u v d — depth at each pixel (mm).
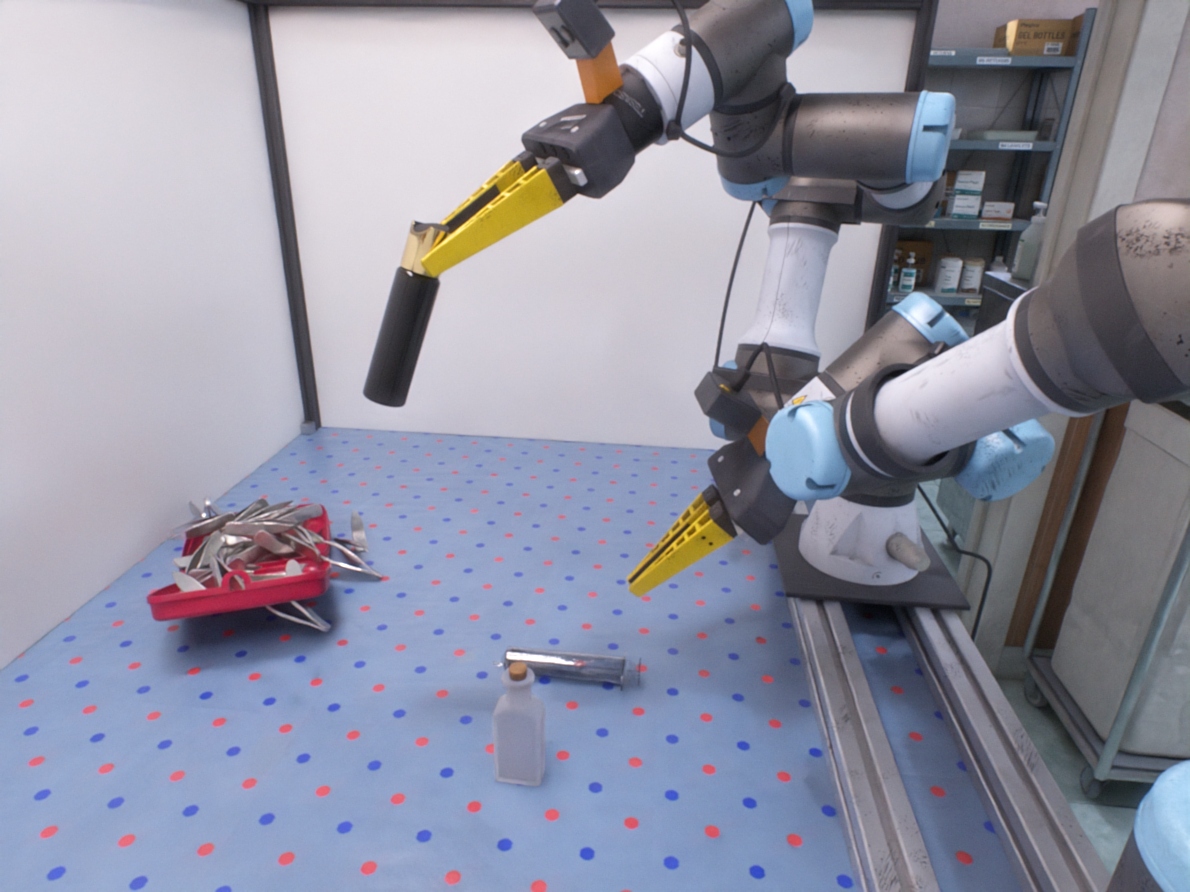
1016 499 1728
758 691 695
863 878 503
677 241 1110
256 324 1102
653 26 1005
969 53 3549
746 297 1131
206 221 969
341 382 1256
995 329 360
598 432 1242
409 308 520
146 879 510
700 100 532
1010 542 1771
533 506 1031
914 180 573
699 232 1102
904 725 658
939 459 450
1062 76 3866
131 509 862
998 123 3979
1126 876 284
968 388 368
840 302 1119
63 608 771
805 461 462
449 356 1218
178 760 606
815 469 455
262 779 590
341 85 1075
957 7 3800
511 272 1154
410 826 553
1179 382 275
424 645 748
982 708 621
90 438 793
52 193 726
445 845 538
